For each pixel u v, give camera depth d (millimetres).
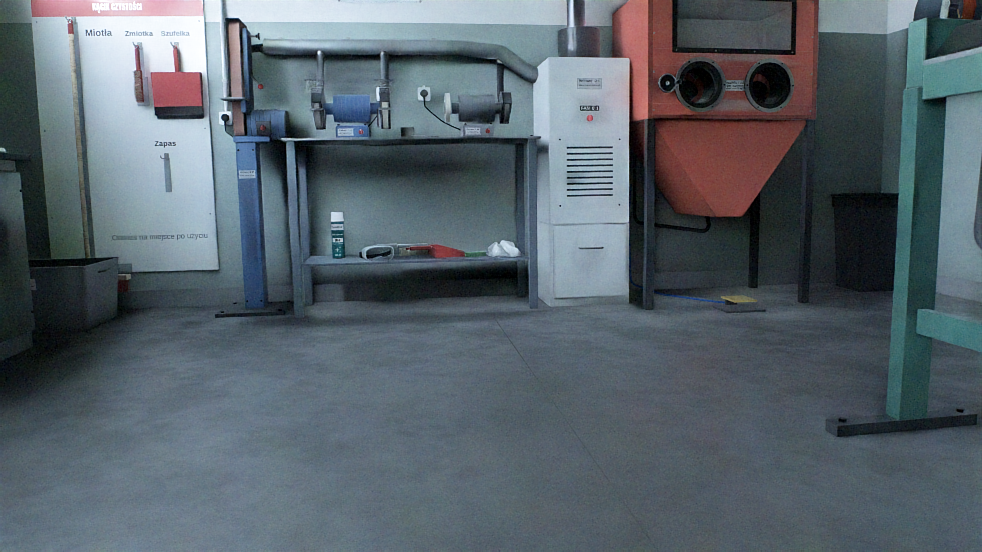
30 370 2382
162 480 1462
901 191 1633
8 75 3403
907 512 1260
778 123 3364
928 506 1280
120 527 1254
